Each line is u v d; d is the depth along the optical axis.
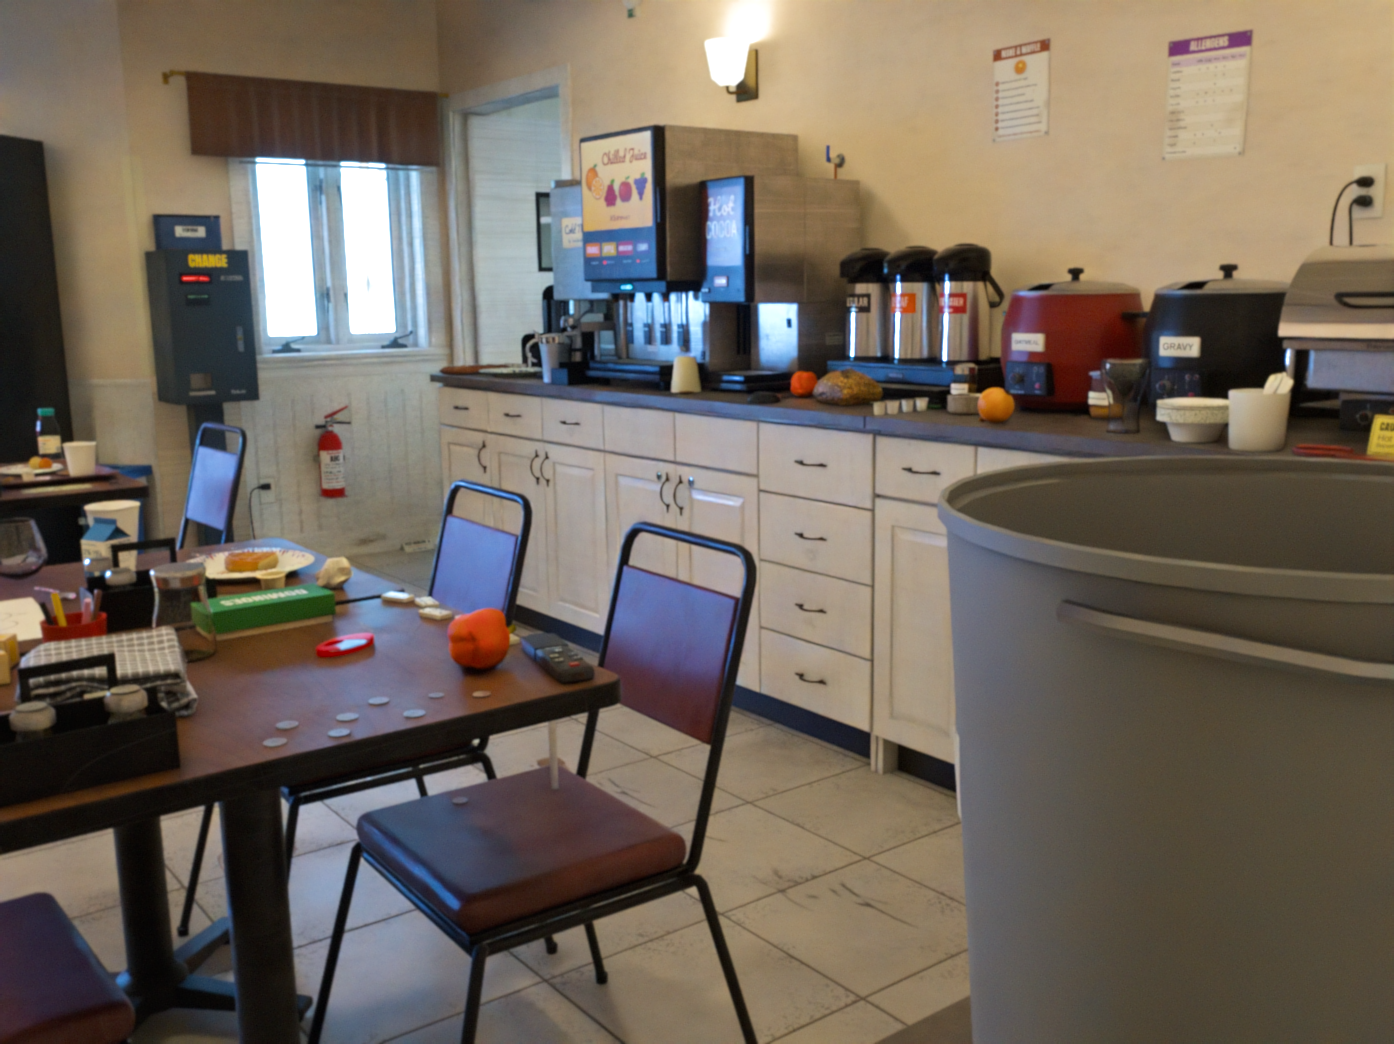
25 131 5.341
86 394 5.506
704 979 2.321
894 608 3.149
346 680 1.608
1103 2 3.239
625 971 2.352
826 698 3.380
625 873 1.771
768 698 3.696
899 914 2.550
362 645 1.743
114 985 1.456
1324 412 2.899
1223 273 2.821
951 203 3.706
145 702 1.304
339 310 5.996
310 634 1.828
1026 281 3.531
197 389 5.290
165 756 1.309
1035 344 3.036
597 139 4.009
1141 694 0.368
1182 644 0.347
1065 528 0.548
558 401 4.269
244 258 5.333
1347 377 2.476
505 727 1.501
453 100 5.945
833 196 3.856
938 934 2.469
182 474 5.599
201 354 5.281
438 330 6.217
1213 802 0.362
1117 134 3.253
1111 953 0.394
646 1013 2.215
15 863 2.839
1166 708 0.364
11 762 1.222
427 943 2.465
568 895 1.722
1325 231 2.869
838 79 4.003
